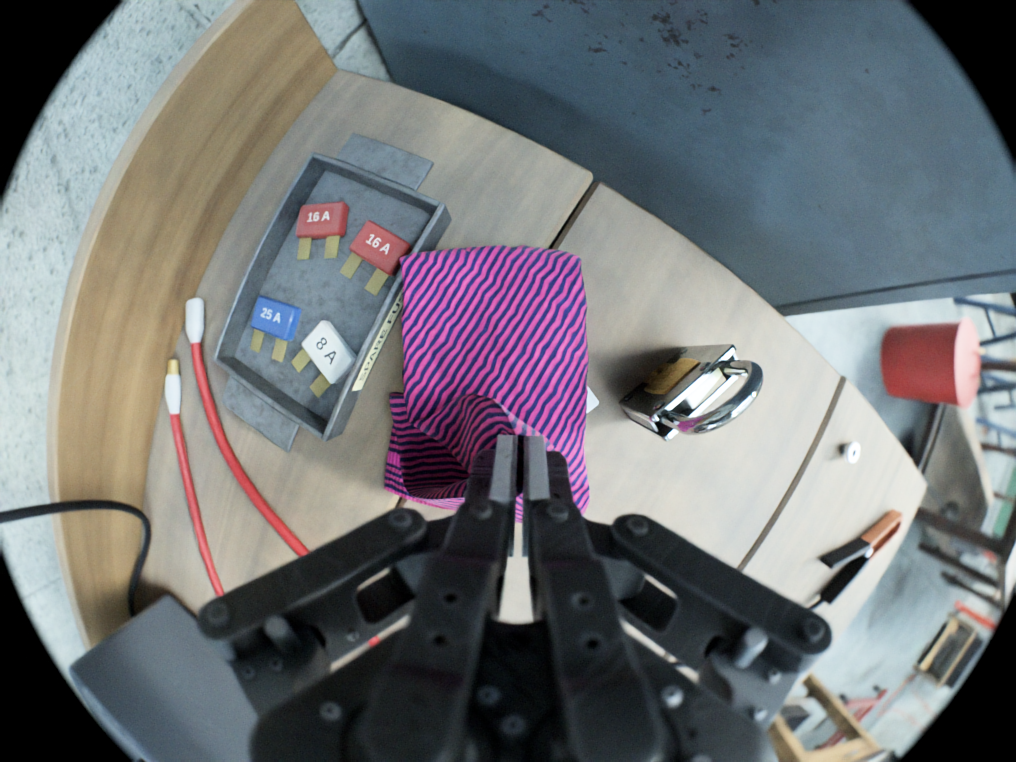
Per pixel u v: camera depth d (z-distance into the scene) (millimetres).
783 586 205
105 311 117
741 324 195
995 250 60
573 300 177
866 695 1226
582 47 156
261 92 142
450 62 221
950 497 922
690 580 64
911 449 1107
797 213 177
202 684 142
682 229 292
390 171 167
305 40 139
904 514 204
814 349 196
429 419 171
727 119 150
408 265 160
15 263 54
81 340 105
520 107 247
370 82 185
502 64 202
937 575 1170
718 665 50
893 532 190
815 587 206
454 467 190
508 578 201
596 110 208
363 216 187
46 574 92
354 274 189
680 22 107
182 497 198
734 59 110
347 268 184
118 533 166
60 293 100
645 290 194
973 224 67
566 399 171
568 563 66
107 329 123
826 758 435
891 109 69
